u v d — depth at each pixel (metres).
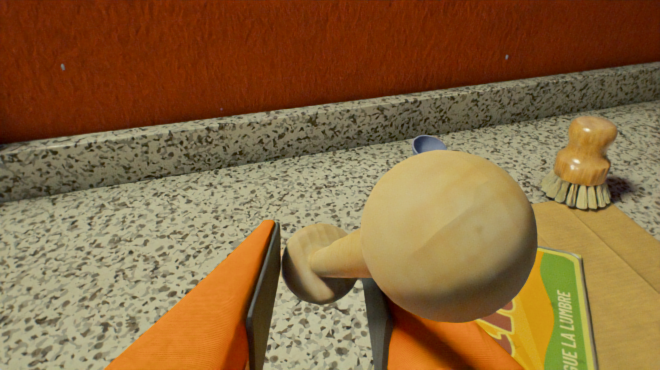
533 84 0.572
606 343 0.312
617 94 0.633
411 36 0.499
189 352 0.058
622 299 0.345
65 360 0.299
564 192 0.441
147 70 0.430
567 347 0.306
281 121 0.485
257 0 0.425
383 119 0.528
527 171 0.501
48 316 0.328
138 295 0.346
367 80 0.514
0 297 0.342
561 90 0.594
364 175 0.489
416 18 0.489
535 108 0.598
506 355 0.060
